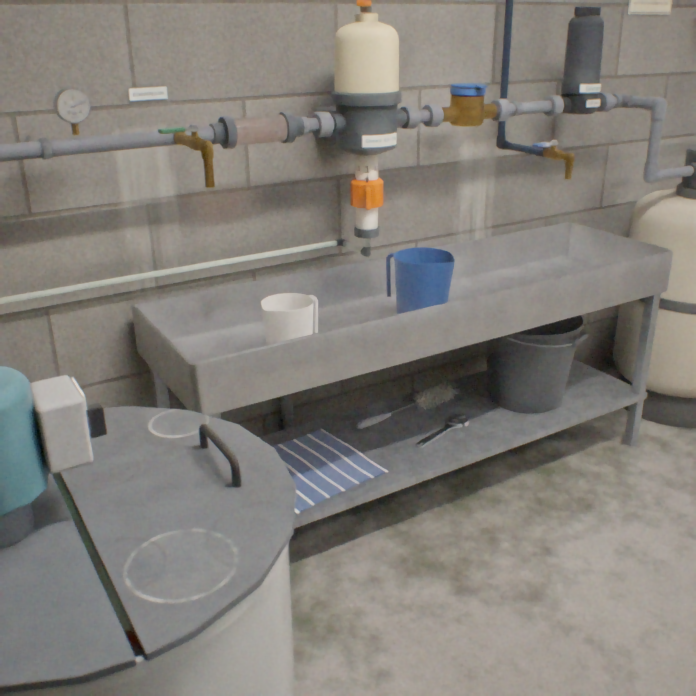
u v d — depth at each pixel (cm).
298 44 179.9
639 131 252.1
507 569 182.1
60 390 76.1
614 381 235.2
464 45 204.5
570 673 152.5
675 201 228.3
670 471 220.7
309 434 206.5
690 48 251.8
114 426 98.5
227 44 171.1
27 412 72.4
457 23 201.0
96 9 154.6
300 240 198.1
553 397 215.6
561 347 206.9
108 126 163.6
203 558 74.0
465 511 203.9
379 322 163.9
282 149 186.8
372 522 199.8
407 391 236.0
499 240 227.4
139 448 93.4
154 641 64.0
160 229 177.4
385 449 199.2
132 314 180.7
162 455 91.8
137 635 64.8
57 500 83.2
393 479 186.1
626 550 188.0
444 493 211.8
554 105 203.1
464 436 205.0
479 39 206.4
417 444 200.0
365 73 166.1
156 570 72.4
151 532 77.9
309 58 182.5
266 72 178.1
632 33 235.6
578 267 233.3
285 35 177.5
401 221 213.1
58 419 73.7
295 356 155.3
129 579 71.3
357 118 170.3
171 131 142.6
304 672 153.6
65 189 163.2
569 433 241.8
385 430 208.5
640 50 239.9
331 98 174.4
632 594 173.4
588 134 240.1
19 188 158.3
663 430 242.9
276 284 192.1
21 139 155.4
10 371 74.0
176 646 64.6
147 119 167.4
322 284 199.4
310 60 182.8
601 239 231.6
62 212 164.5
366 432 207.5
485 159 221.5
